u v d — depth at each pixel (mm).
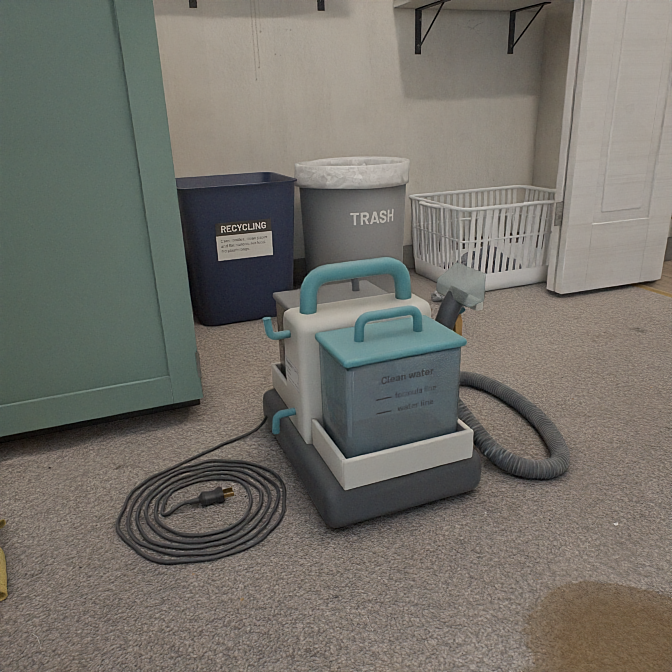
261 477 955
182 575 757
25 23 837
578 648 634
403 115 1979
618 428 1058
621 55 1565
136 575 760
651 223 1781
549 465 911
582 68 1546
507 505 866
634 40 1562
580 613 677
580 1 1518
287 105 1833
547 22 2048
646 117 1654
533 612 681
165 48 1663
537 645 641
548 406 1144
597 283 1789
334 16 1798
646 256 1817
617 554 765
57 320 981
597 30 1514
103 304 1000
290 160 1891
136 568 772
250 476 952
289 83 1814
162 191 969
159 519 856
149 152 943
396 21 1870
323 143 1912
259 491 911
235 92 1767
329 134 1910
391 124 1974
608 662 617
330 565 764
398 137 1998
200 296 1607
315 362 862
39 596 732
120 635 673
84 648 658
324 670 621
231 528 834
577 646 636
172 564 776
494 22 1989
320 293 1013
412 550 785
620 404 1142
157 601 718
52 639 671
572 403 1152
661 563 748
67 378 1018
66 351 1003
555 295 1800
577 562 754
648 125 1665
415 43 1911
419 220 1983
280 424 984
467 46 1982
